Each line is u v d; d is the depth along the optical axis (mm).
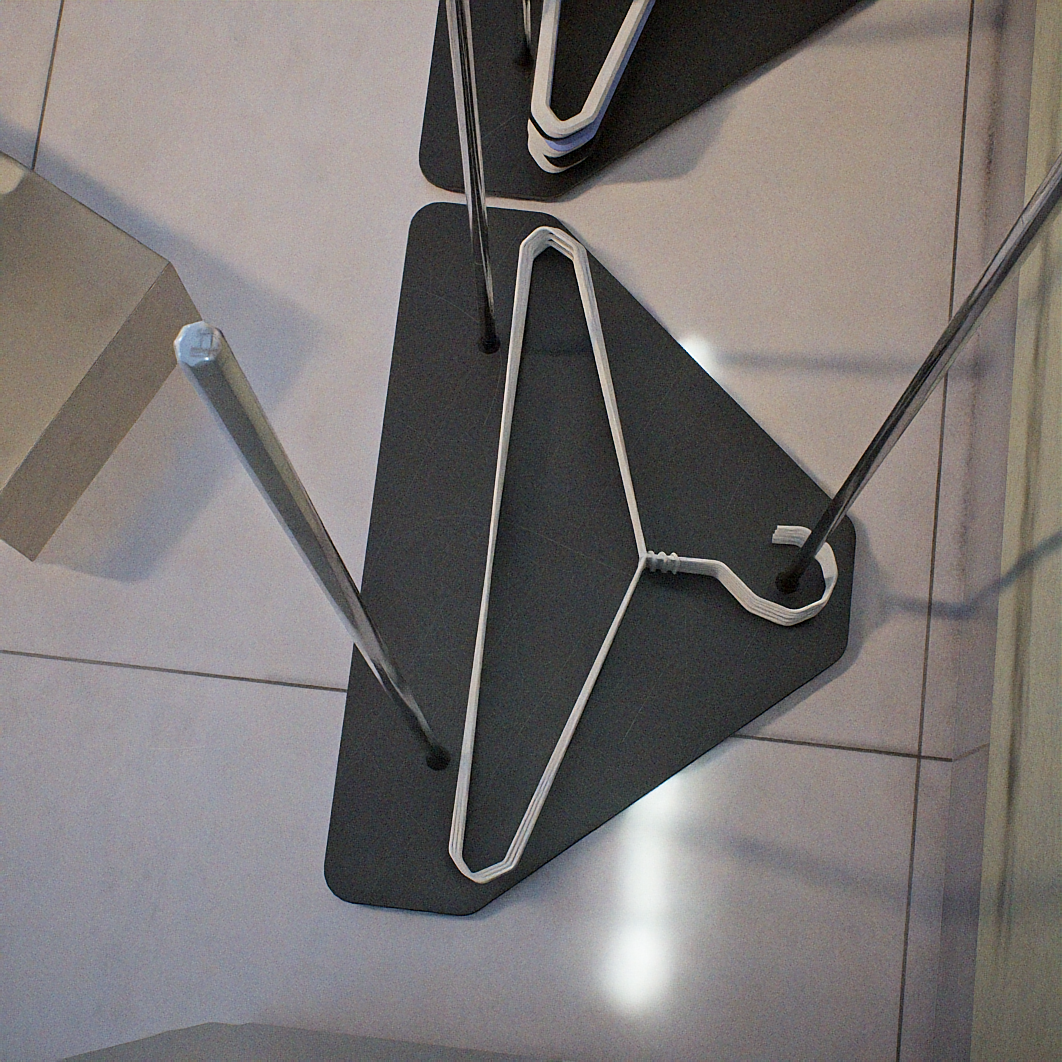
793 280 1222
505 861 1110
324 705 1168
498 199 1235
